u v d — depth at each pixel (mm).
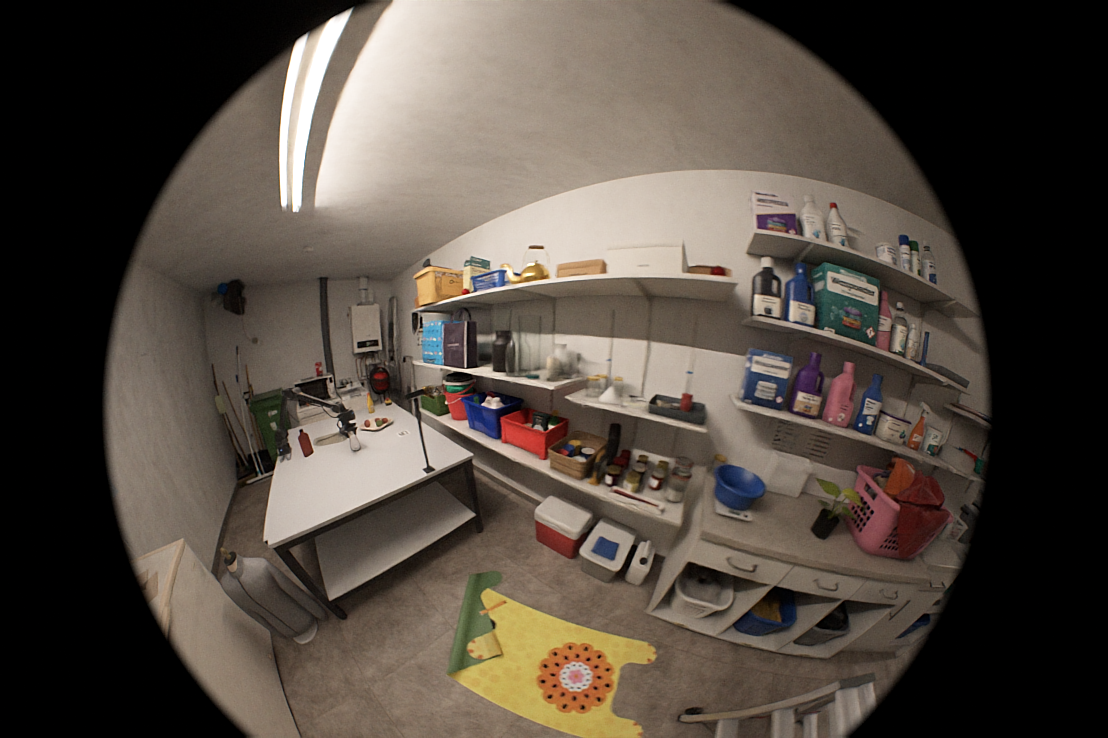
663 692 534
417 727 326
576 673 704
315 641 509
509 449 1492
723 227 713
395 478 1106
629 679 642
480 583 1214
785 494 751
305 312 2014
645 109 382
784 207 417
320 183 529
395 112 325
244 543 767
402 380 3073
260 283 1273
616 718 451
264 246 748
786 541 509
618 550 1278
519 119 501
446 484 2220
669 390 1123
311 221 809
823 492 655
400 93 244
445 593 1114
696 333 956
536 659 782
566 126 543
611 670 704
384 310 3036
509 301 1564
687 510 1192
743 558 592
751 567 571
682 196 763
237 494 1158
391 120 357
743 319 805
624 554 1243
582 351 1375
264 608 345
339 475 1032
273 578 457
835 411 508
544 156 760
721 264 788
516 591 1198
